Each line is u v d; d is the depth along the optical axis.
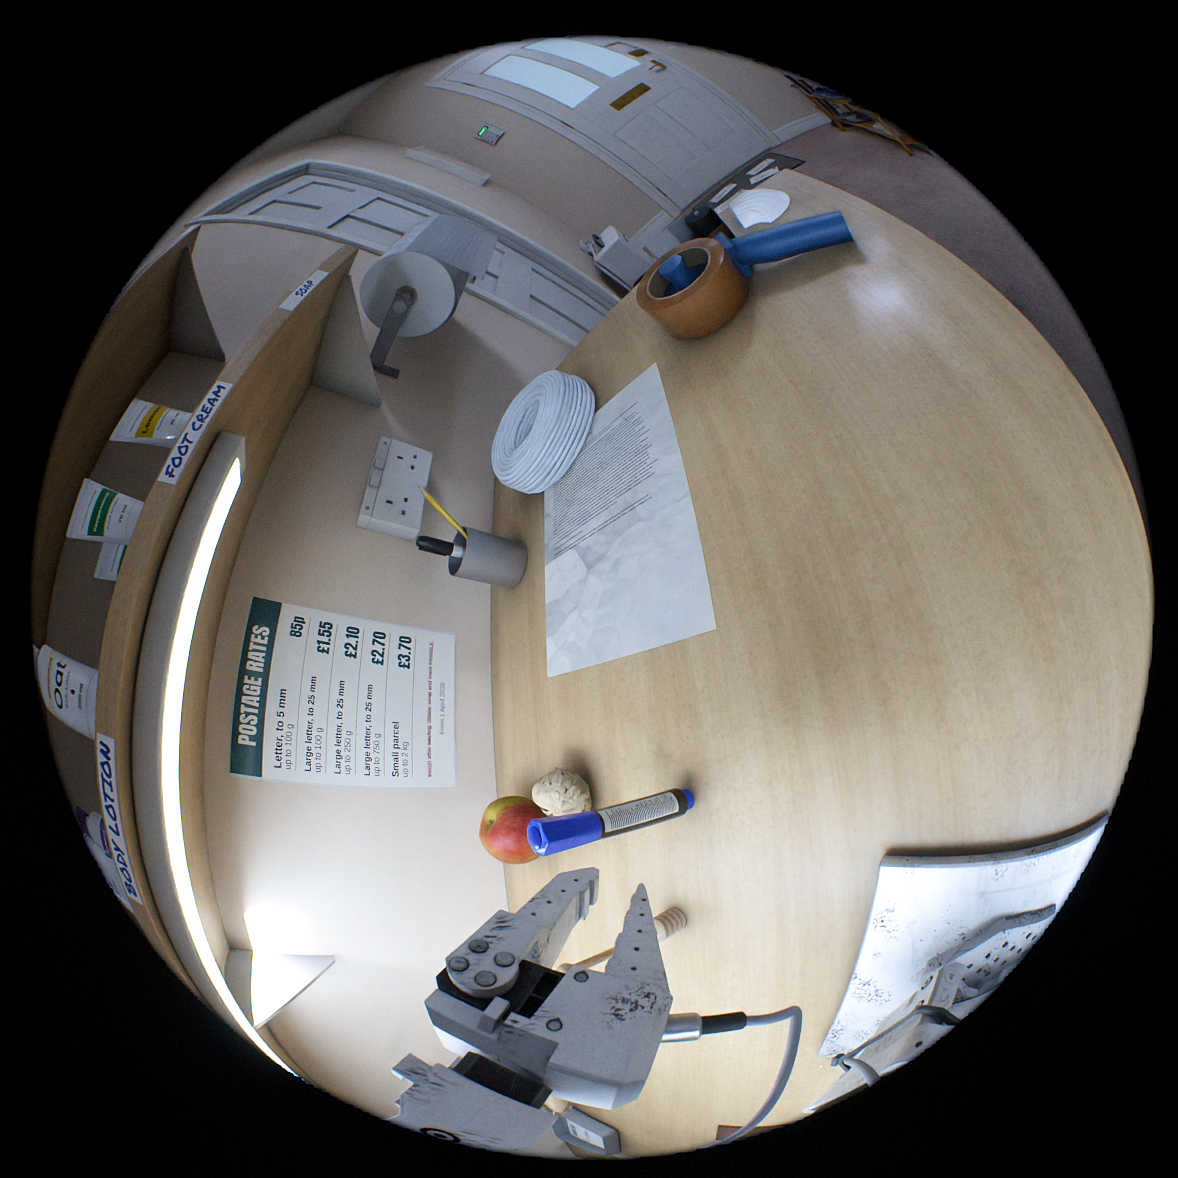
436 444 0.595
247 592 0.336
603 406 0.427
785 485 0.237
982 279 0.105
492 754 0.477
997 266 0.415
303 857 0.278
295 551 0.391
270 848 0.258
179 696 0.149
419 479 0.512
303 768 0.318
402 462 0.501
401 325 0.525
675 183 1.602
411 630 0.465
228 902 0.192
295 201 0.546
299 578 0.386
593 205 1.776
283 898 0.240
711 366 0.305
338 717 0.366
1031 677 0.103
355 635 0.413
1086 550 0.080
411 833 0.368
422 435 0.581
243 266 0.378
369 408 0.525
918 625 0.159
